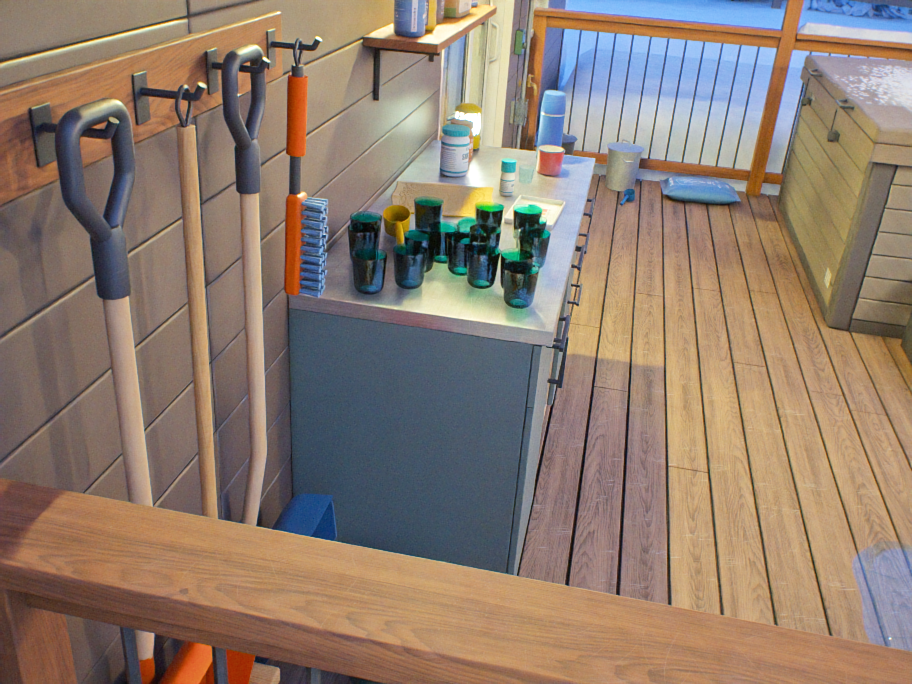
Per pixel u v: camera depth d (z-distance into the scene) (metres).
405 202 2.604
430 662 0.863
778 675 0.862
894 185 3.831
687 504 2.878
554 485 2.925
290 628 0.882
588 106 6.045
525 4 5.350
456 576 0.958
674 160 6.215
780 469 3.093
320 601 0.912
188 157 1.252
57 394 1.182
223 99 1.385
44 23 1.045
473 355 1.965
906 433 3.364
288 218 1.776
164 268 1.420
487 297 2.040
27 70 1.028
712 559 2.643
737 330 4.092
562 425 3.261
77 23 1.106
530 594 0.941
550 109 3.019
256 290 1.588
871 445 3.271
